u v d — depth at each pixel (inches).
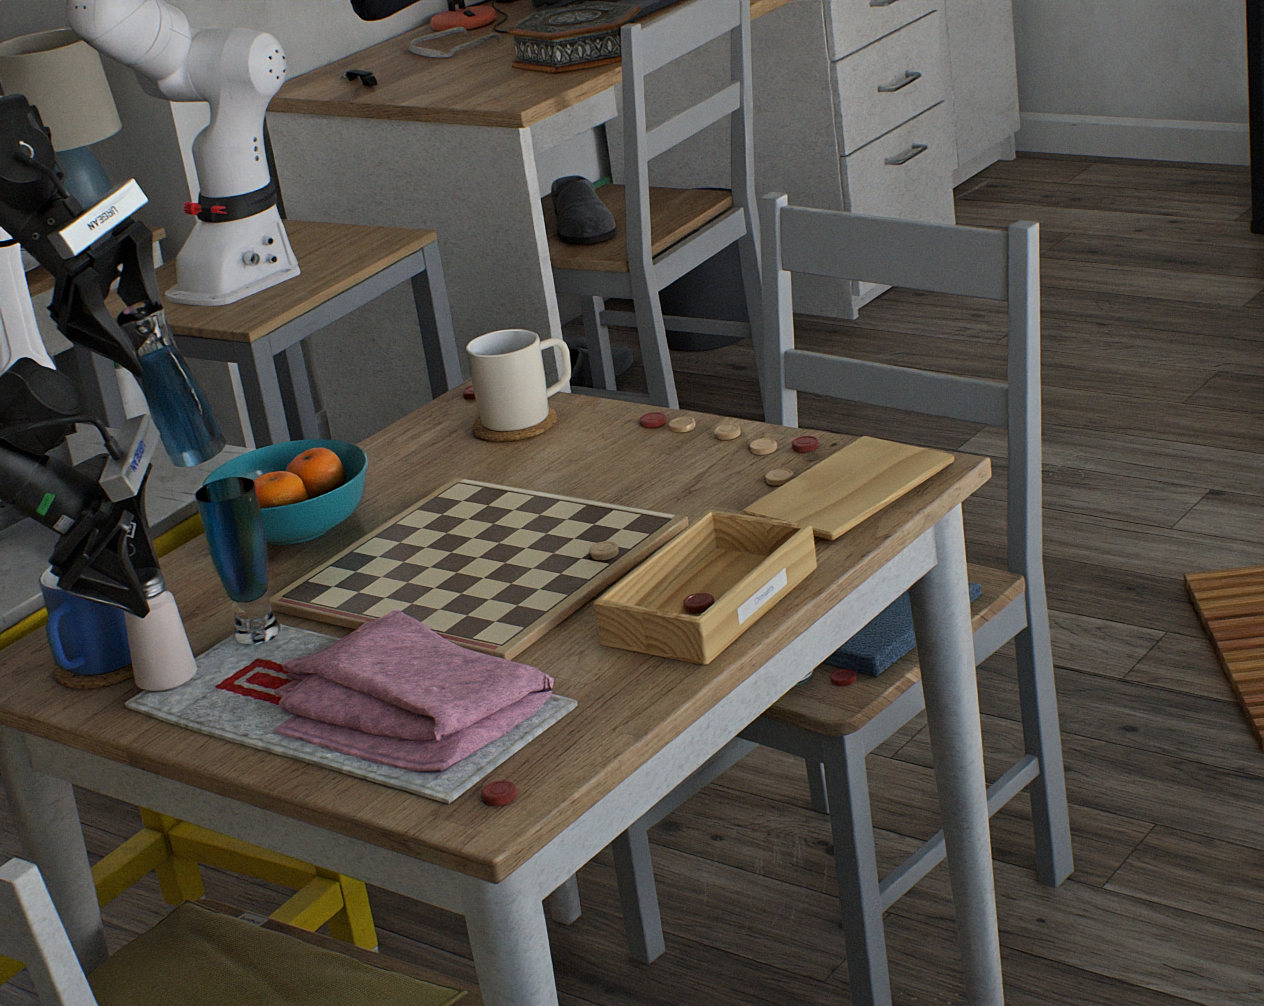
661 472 95.91
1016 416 105.83
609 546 88.45
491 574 88.34
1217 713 128.16
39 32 163.22
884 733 101.42
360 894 111.22
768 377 115.11
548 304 158.74
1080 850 118.08
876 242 108.75
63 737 83.29
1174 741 126.17
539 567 88.30
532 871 74.19
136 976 84.63
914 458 92.18
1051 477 158.78
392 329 169.08
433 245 148.20
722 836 123.92
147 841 115.70
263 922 89.00
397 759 76.66
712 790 128.27
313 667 81.41
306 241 149.89
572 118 193.42
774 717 100.30
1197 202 206.37
